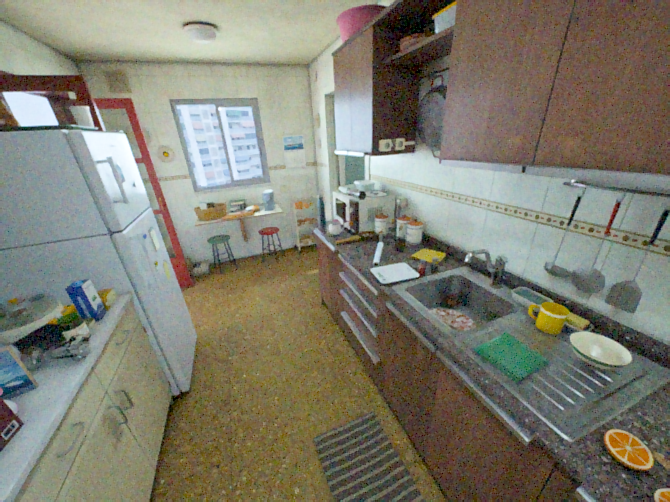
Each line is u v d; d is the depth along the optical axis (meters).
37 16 1.708
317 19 2.019
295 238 4.120
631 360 0.770
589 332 0.961
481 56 0.874
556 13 0.671
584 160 0.676
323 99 3.032
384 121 1.606
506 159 0.864
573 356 0.873
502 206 1.256
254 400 1.774
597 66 0.620
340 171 3.353
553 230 1.072
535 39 0.724
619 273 0.907
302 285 3.097
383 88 1.529
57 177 1.165
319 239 2.312
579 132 0.674
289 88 3.316
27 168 1.120
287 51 2.726
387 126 1.625
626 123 0.594
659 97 0.543
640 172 0.589
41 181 1.151
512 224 1.229
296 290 3.004
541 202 1.093
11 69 1.723
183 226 3.480
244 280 3.293
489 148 0.912
